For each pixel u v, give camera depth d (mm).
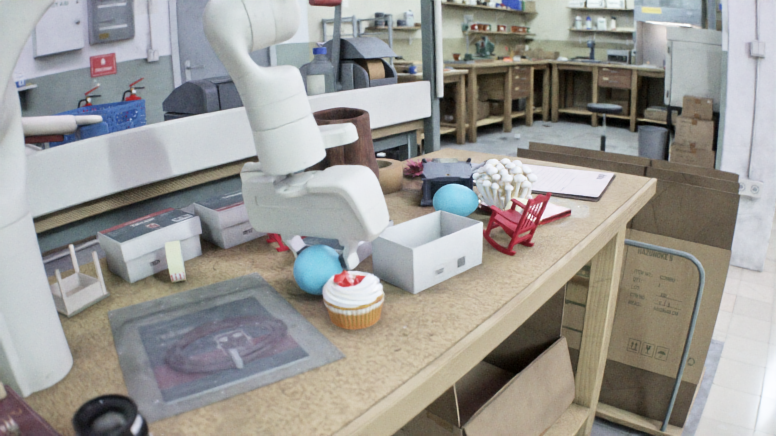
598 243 805
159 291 648
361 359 501
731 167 2317
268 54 4195
